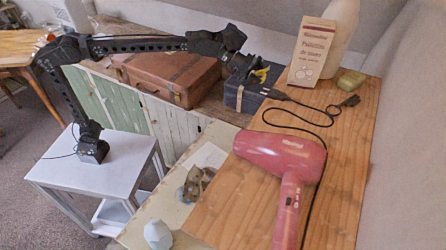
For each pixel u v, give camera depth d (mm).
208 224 398
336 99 620
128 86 1454
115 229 1494
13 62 1620
